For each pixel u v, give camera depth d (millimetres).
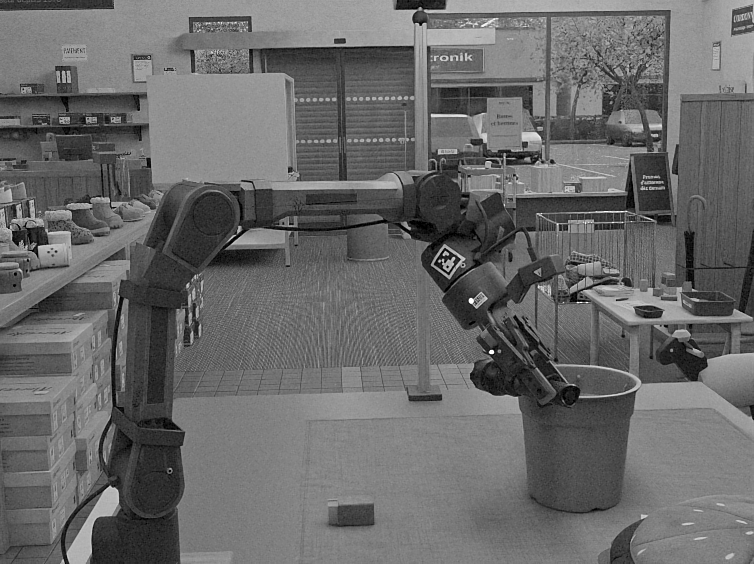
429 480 1376
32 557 3258
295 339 6343
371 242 9635
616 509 1264
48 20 11714
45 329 3813
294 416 1683
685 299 4658
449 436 1561
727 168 5684
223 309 7371
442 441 1538
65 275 4102
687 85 12196
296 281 8548
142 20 11764
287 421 1656
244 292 8063
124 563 1032
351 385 5246
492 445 1515
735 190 5707
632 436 1544
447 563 1122
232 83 9040
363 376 5425
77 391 3713
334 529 1219
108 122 11887
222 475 1413
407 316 6994
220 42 11684
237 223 1009
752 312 5834
